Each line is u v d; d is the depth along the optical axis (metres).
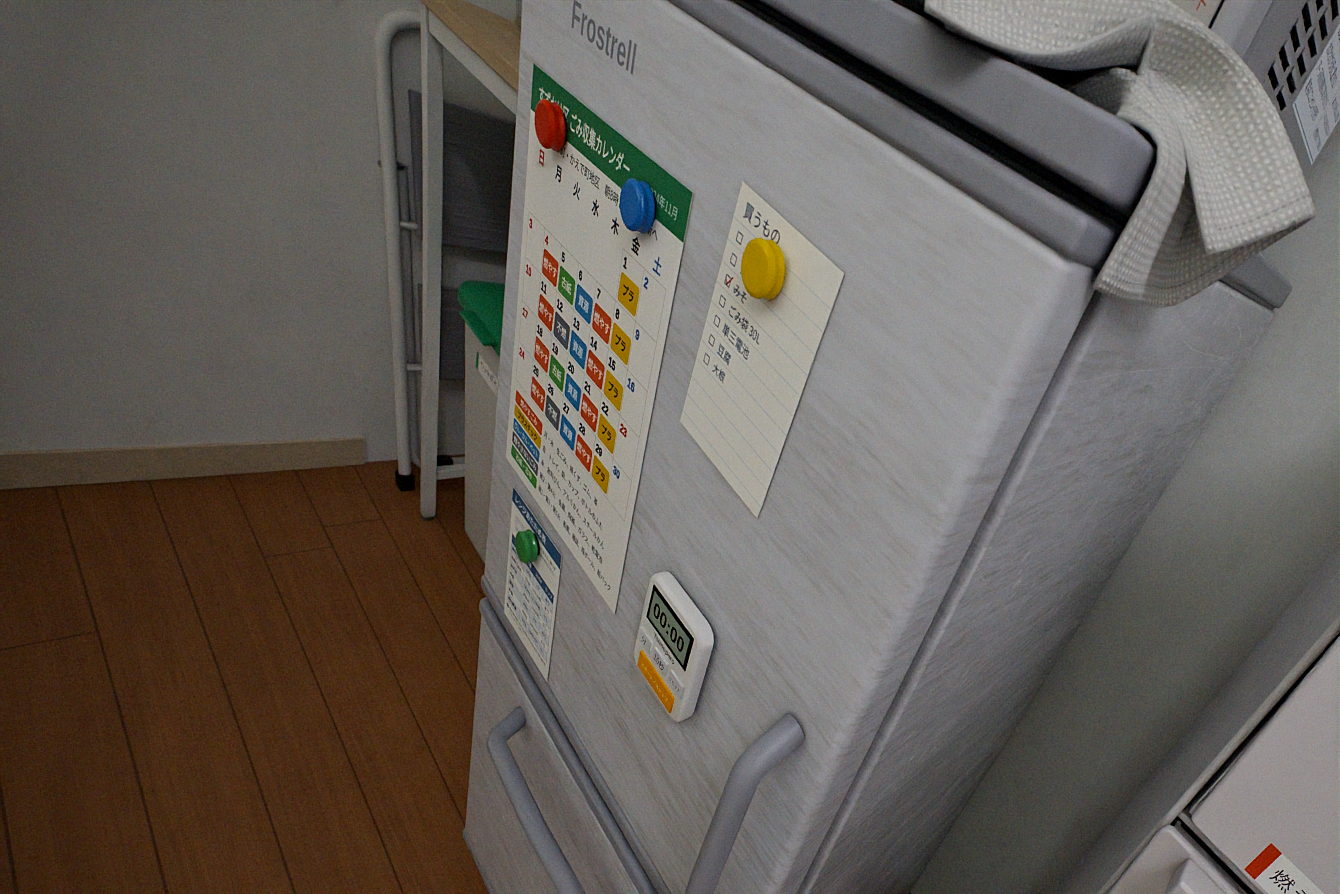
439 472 1.325
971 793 0.999
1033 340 0.266
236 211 1.072
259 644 1.042
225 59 0.986
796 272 0.336
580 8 0.418
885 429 0.317
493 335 1.076
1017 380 0.275
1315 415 0.696
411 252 1.261
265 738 0.951
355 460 1.382
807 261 0.330
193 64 0.970
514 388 0.570
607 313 0.456
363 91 1.099
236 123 1.024
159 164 0.997
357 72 1.083
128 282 1.038
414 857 0.917
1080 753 0.940
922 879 1.184
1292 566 0.732
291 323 1.193
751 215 0.350
